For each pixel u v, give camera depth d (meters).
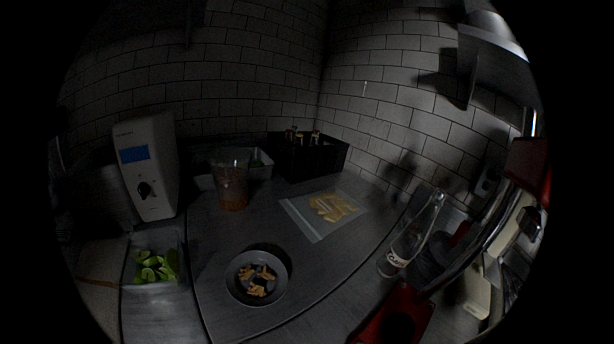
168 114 0.280
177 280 0.142
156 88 0.322
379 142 0.547
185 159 0.494
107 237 0.119
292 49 0.569
